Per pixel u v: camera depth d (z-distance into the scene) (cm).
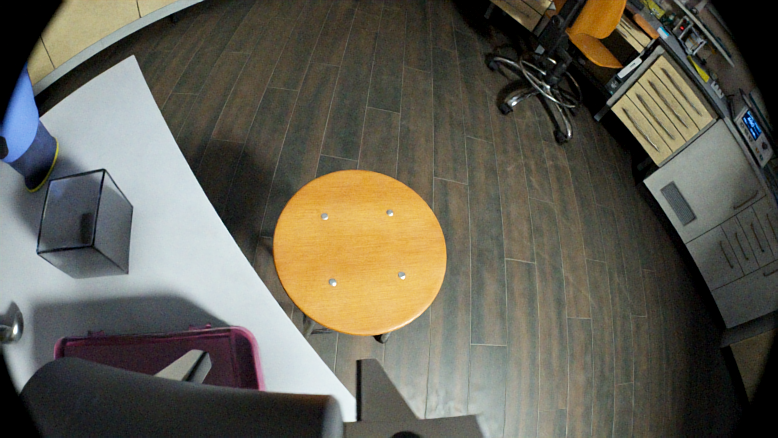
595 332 131.7
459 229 134.4
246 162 124.7
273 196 122.1
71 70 120.9
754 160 98.1
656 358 135.0
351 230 67.4
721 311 147.9
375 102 149.9
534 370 119.2
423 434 5.8
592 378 123.1
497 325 122.9
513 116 168.9
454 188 141.2
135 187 32.1
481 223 137.9
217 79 136.9
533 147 163.4
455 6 205.5
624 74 135.7
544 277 135.5
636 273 151.0
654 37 103.9
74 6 85.8
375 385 10.5
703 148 123.1
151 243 30.5
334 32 164.8
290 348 30.4
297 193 67.4
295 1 171.2
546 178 157.3
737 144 103.7
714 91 108.9
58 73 106.0
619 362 129.0
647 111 136.4
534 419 111.6
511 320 124.9
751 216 110.8
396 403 9.6
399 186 73.2
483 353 117.6
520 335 123.4
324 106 142.8
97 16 101.9
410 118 150.7
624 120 150.7
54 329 23.8
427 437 5.8
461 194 140.9
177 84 131.5
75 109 33.2
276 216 119.6
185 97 129.7
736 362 139.1
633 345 134.2
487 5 219.2
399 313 63.1
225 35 149.2
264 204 120.2
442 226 133.1
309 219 66.1
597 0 97.2
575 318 131.8
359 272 64.6
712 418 130.2
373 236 67.9
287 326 31.1
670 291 154.4
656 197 163.0
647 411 122.6
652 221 170.8
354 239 66.8
